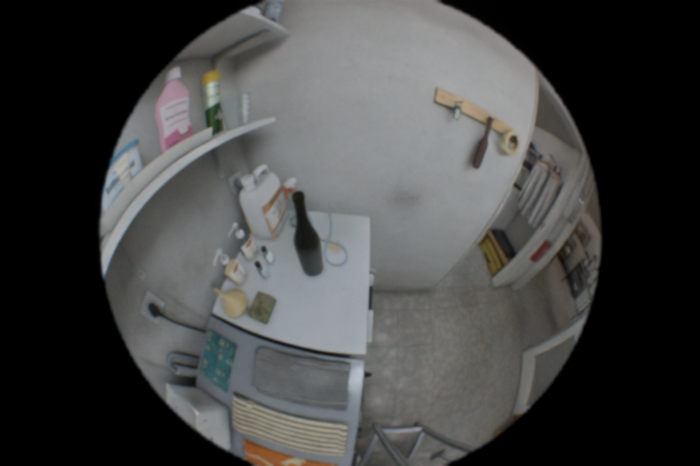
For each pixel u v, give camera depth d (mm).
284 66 295
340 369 301
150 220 168
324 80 356
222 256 390
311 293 488
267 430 125
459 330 1064
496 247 1447
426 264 1055
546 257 762
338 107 435
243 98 242
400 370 874
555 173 437
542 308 920
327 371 296
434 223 779
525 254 921
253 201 481
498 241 1496
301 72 325
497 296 1258
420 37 168
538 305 987
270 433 119
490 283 1395
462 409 455
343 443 133
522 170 1126
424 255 981
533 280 1321
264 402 209
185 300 295
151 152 114
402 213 757
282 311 433
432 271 1119
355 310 458
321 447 112
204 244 418
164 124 98
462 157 499
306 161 603
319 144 547
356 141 530
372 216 791
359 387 287
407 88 352
